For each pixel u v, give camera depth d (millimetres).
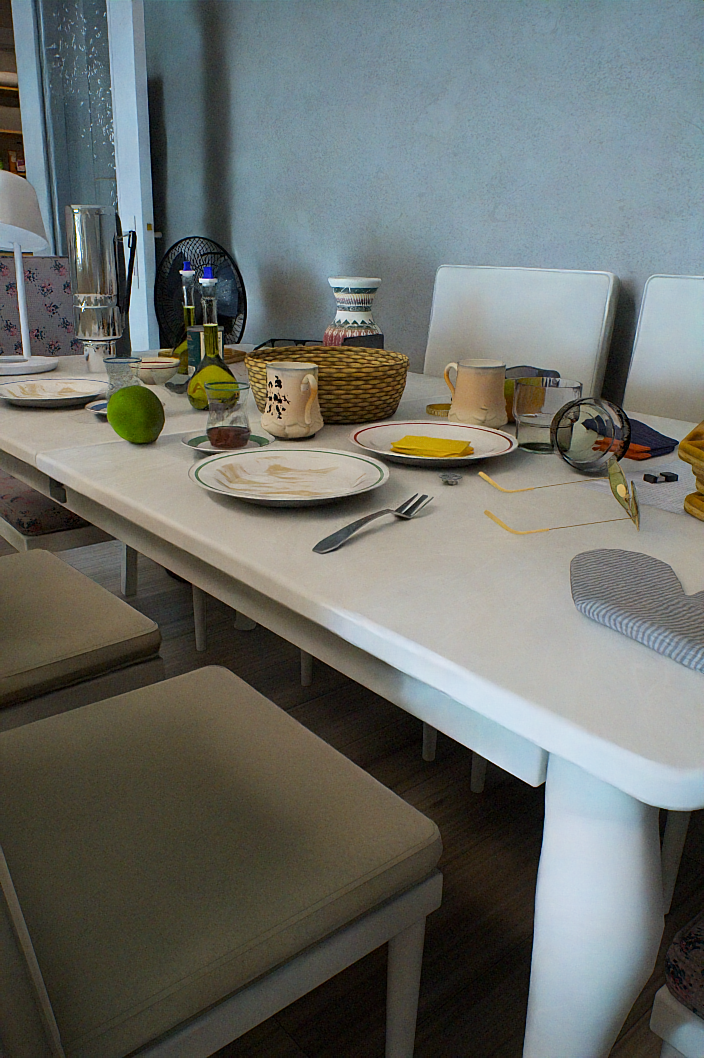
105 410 1229
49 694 1158
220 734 958
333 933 754
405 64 2079
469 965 1217
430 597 613
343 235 2380
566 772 527
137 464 959
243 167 2677
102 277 1543
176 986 646
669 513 823
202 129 2811
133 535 997
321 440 1097
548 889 536
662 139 1622
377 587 628
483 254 2013
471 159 1983
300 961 735
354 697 1942
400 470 958
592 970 523
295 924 714
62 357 1825
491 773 1670
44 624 1222
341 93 2272
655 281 1584
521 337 1817
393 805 849
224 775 880
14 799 837
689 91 1563
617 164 1704
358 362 1369
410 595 615
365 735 1791
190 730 962
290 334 2661
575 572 652
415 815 839
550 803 553
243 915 704
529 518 798
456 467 977
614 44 1656
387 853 789
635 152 1669
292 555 689
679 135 1595
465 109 1967
